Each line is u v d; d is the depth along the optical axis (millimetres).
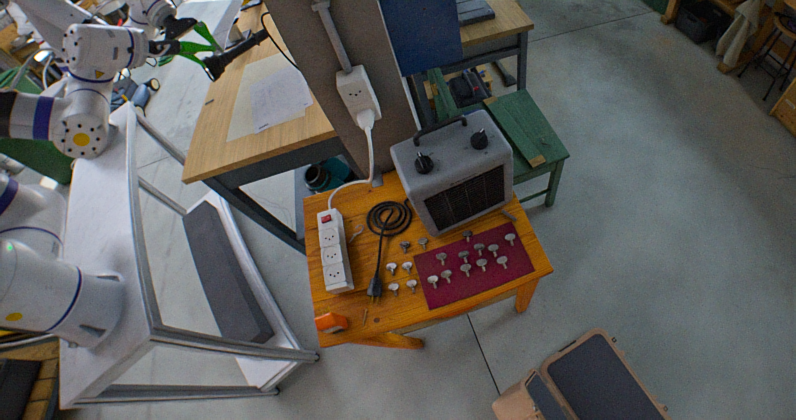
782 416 756
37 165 1366
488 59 1384
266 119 902
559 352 994
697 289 1215
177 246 1374
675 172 1657
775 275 1181
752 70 2206
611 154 1770
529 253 678
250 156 806
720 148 1737
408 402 975
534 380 844
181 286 1217
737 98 2008
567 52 2399
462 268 651
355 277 643
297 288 1291
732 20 2506
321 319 517
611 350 979
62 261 381
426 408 961
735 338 1028
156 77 2563
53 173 1479
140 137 1975
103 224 594
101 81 436
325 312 583
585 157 1768
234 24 1191
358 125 632
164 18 733
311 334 1146
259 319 1001
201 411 826
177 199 1593
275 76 1045
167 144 1179
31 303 285
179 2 3896
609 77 2198
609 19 2698
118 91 1980
